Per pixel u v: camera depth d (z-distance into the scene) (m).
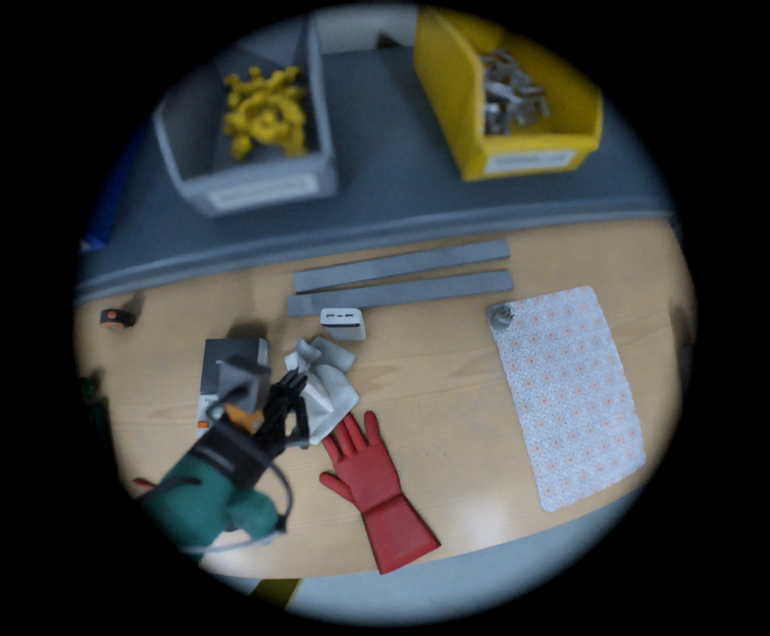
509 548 1.209
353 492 0.502
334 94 0.239
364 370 0.580
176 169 0.158
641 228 0.692
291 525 0.493
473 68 0.148
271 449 0.271
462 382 0.574
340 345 0.595
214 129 0.214
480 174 0.204
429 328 0.607
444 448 0.537
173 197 0.205
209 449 0.229
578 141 0.176
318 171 0.170
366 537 0.489
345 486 0.506
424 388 0.570
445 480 0.520
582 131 0.190
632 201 0.210
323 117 0.155
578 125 0.192
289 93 0.196
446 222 0.207
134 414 0.545
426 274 0.643
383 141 0.220
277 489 0.512
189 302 0.621
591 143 0.177
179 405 0.554
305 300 0.611
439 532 0.491
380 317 0.613
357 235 0.204
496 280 0.627
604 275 0.647
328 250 0.633
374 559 0.477
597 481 0.510
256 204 0.198
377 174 0.210
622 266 0.655
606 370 0.578
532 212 0.210
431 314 0.616
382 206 0.201
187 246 0.192
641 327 0.609
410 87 0.242
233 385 0.237
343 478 0.514
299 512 0.500
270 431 0.287
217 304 0.620
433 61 0.203
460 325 0.609
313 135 0.217
